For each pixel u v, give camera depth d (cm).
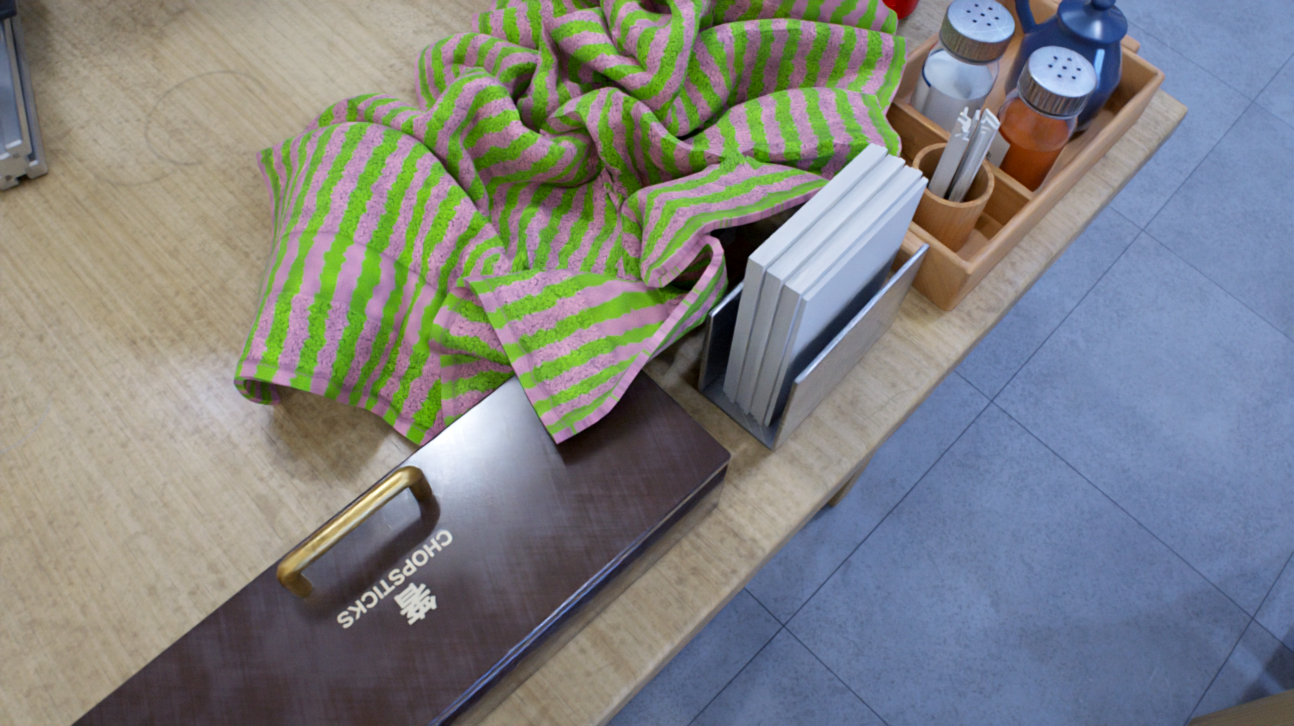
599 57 46.7
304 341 39.7
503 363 40.3
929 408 126.3
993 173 48.7
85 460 43.0
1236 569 116.0
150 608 39.7
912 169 37.5
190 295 47.7
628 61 47.1
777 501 43.2
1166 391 128.7
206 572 40.6
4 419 43.8
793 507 43.0
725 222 39.1
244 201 50.8
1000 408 126.6
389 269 41.9
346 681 32.8
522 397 38.6
